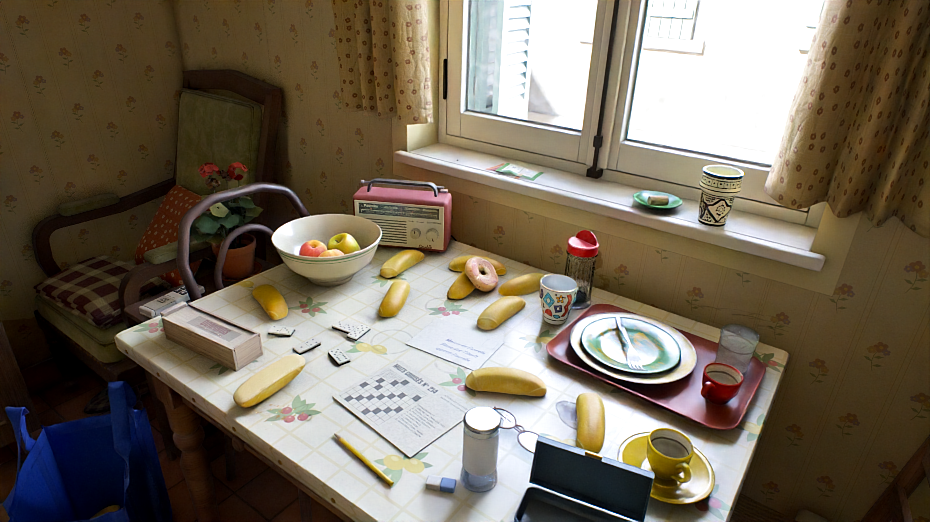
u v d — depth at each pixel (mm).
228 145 1946
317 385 1022
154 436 1920
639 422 964
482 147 1683
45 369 2093
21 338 2008
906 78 931
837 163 1044
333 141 1844
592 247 1228
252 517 1650
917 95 896
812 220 1240
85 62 1927
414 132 1673
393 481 835
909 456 1157
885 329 1104
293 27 1772
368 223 1422
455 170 1553
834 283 1129
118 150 2090
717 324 1299
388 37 1499
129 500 1271
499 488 830
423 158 1615
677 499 800
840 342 1159
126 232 2198
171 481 1755
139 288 1632
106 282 1805
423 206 1457
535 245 1519
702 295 1296
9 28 1739
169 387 1158
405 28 1426
